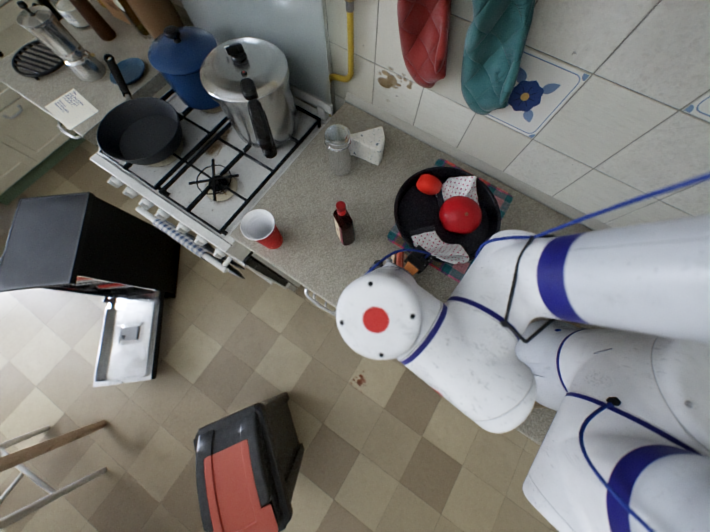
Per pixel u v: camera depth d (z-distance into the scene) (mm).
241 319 1463
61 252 975
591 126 486
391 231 659
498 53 444
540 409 542
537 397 513
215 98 593
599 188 576
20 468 1073
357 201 686
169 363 1390
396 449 1282
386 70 632
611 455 279
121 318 1346
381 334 256
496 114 568
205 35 703
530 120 539
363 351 262
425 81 552
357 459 1268
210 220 724
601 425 324
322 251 643
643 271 178
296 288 1450
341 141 586
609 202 590
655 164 479
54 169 1747
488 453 1280
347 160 651
